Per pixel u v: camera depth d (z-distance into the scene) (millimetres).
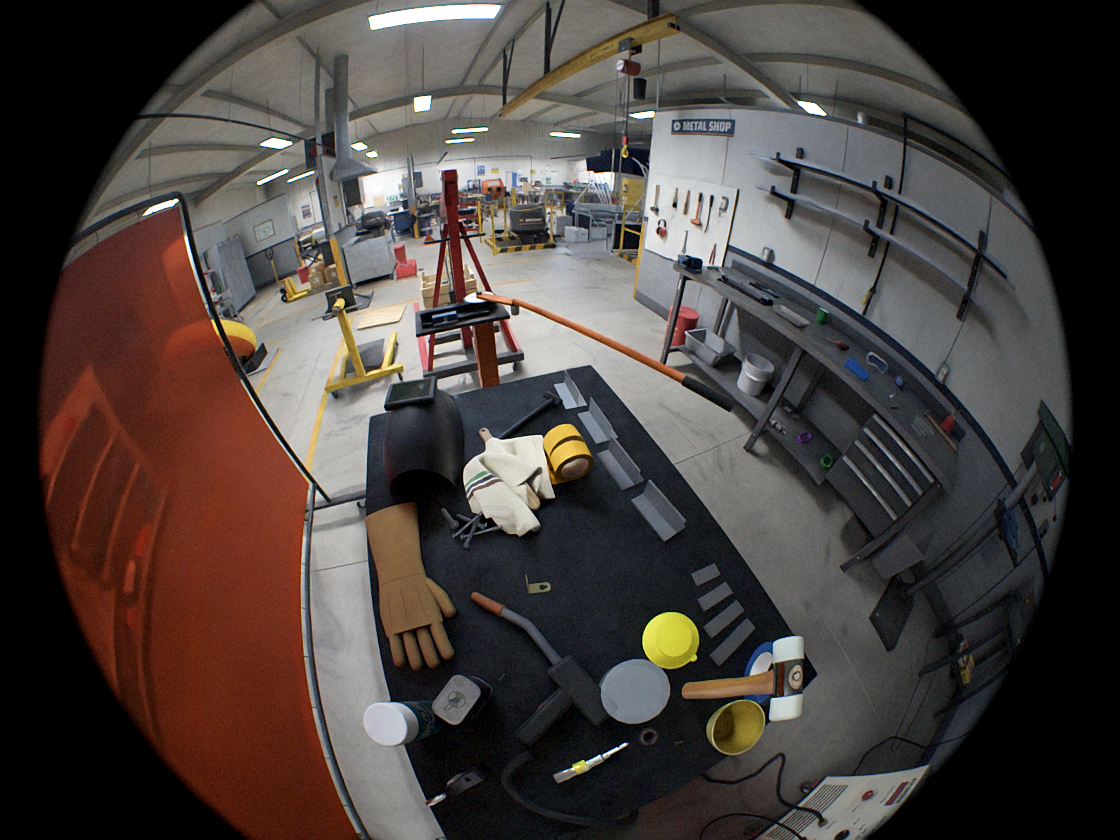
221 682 274
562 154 11729
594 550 596
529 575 556
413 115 7148
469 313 1240
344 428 2040
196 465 512
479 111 8189
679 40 2139
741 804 448
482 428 783
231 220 4179
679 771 270
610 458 766
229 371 749
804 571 1293
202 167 2117
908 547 950
